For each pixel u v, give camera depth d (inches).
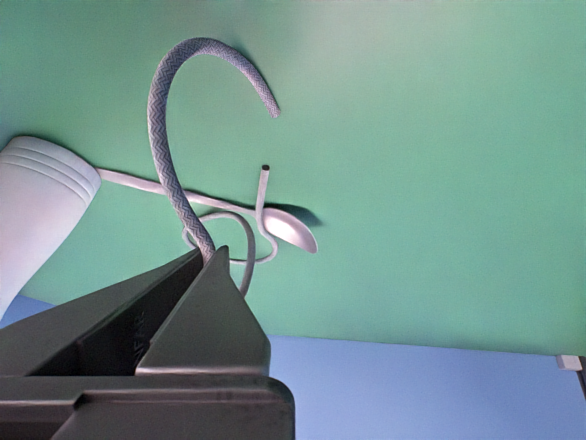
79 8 4.81
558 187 7.23
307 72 5.34
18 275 7.04
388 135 6.40
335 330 26.88
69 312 2.51
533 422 24.21
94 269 18.14
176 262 3.85
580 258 10.20
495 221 8.81
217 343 2.04
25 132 7.65
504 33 4.44
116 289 2.99
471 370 27.00
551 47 4.54
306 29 4.70
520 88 5.16
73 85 6.17
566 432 23.43
